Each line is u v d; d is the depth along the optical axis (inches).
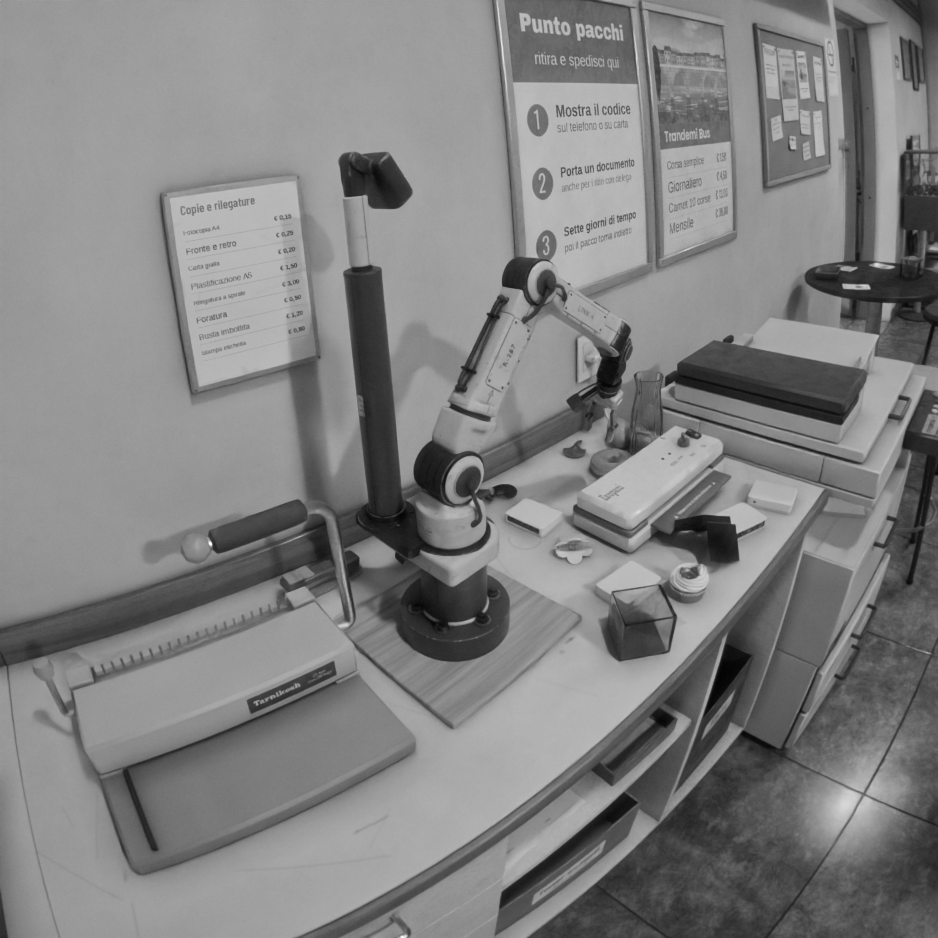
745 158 73.32
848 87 146.63
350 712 25.69
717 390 47.81
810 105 87.62
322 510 30.02
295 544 40.06
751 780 38.42
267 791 20.94
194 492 36.66
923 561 57.81
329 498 42.05
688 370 50.34
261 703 25.33
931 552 58.64
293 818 20.36
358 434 42.93
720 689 43.69
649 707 23.97
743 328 76.70
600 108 54.37
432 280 45.36
